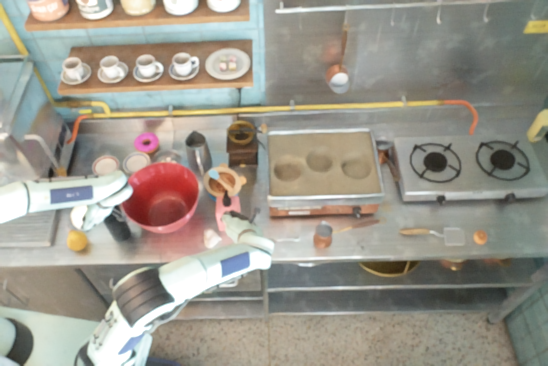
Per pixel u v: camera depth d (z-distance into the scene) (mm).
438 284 2012
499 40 1701
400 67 1804
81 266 1747
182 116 2015
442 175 1777
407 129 2013
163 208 1845
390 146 1872
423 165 1808
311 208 1736
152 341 2458
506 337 2376
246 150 1860
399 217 1774
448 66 1801
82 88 1596
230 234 1318
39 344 1441
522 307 2245
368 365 2335
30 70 1659
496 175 1765
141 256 1739
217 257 1045
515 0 1514
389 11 1601
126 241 1777
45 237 1798
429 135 1988
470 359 2326
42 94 1750
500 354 2331
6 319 1460
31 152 1654
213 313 2371
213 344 2432
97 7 1348
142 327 920
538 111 1983
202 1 1405
